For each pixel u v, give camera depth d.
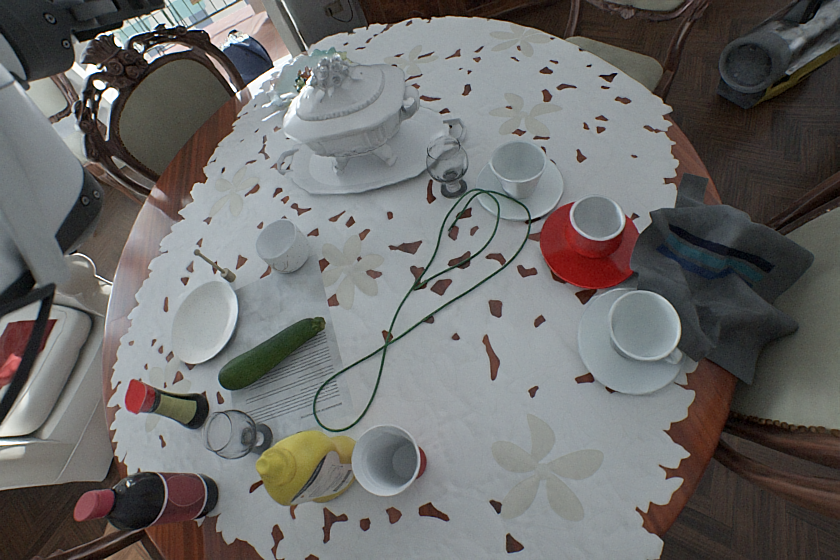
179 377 0.656
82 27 0.304
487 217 0.649
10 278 0.184
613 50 1.162
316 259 0.699
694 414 0.431
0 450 1.148
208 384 0.633
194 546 0.504
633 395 0.462
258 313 0.676
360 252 0.681
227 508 0.520
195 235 0.824
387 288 0.634
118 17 0.305
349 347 0.601
